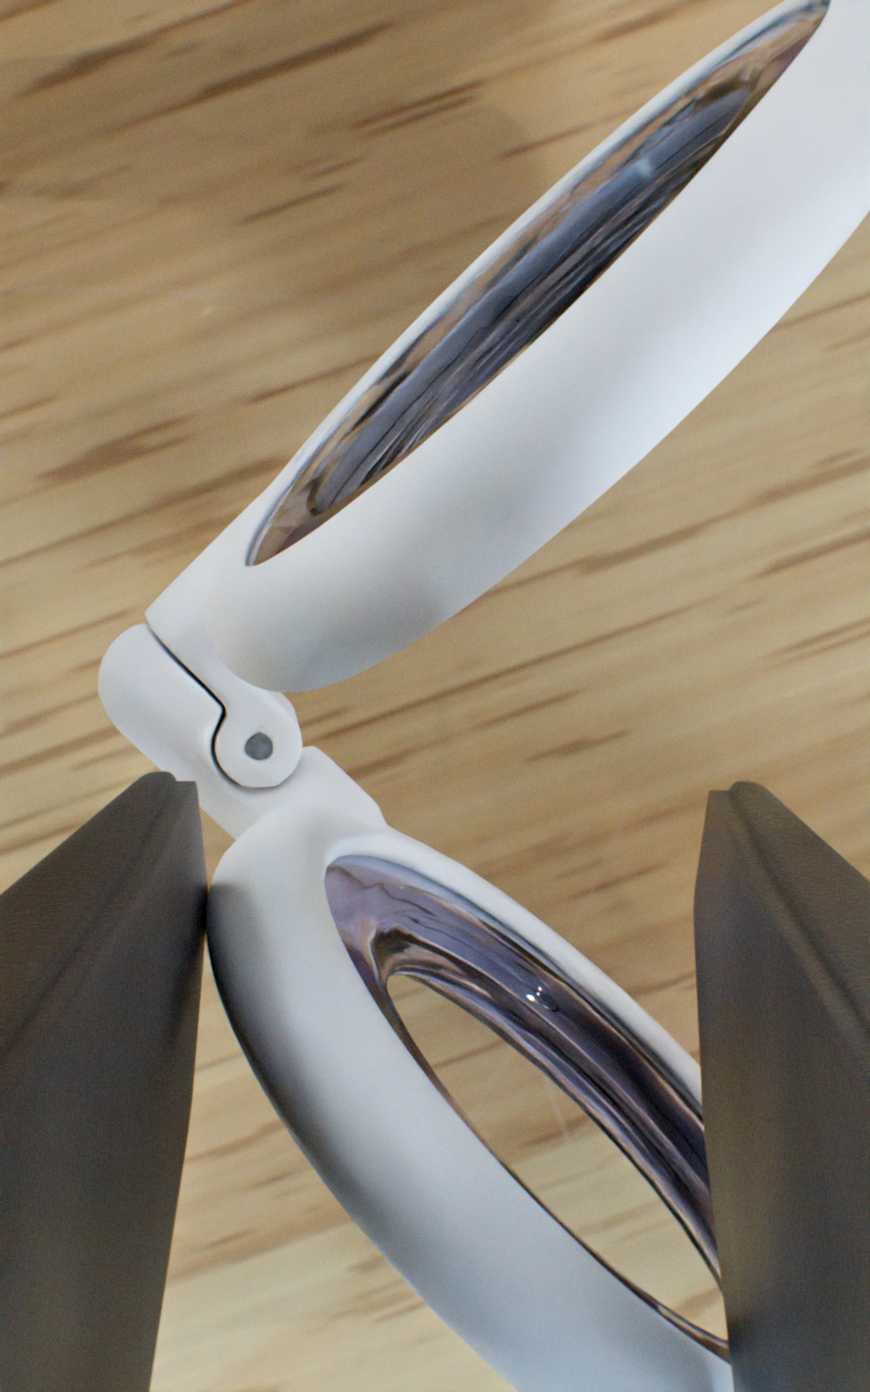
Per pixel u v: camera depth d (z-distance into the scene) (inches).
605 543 7.06
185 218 6.90
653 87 6.92
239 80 6.86
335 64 6.87
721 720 7.14
